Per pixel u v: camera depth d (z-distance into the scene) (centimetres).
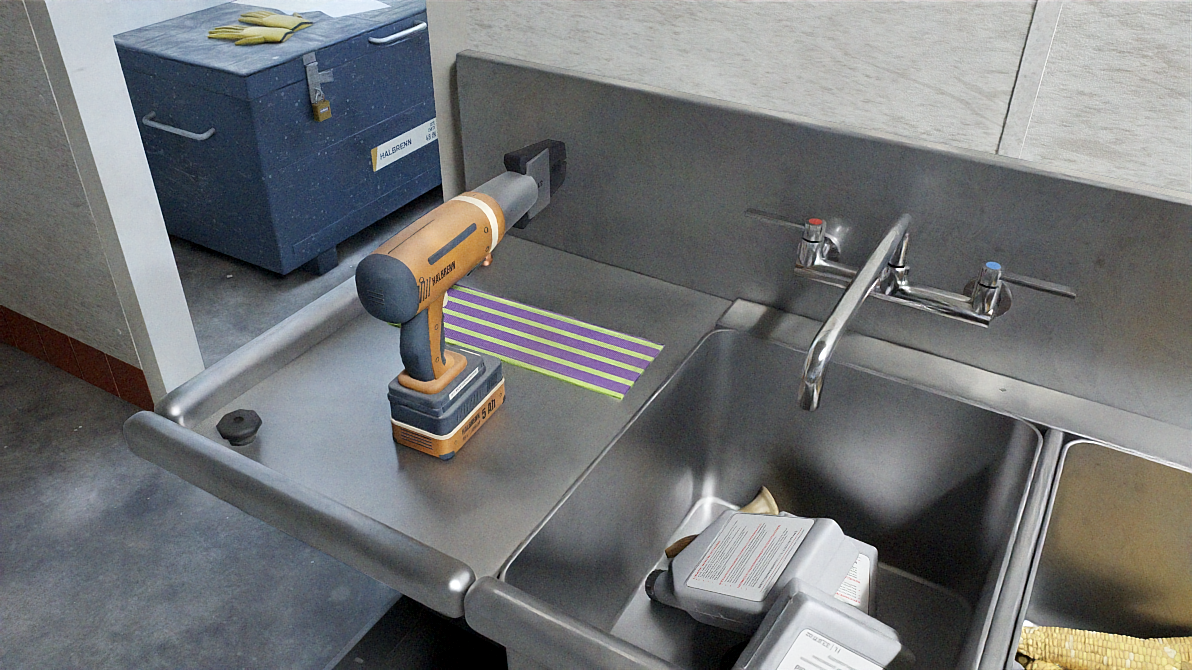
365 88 295.4
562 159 113.6
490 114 135.2
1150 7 91.1
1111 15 93.0
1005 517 111.9
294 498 91.3
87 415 245.8
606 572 112.2
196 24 291.8
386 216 341.6
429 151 332.5
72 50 190.9
